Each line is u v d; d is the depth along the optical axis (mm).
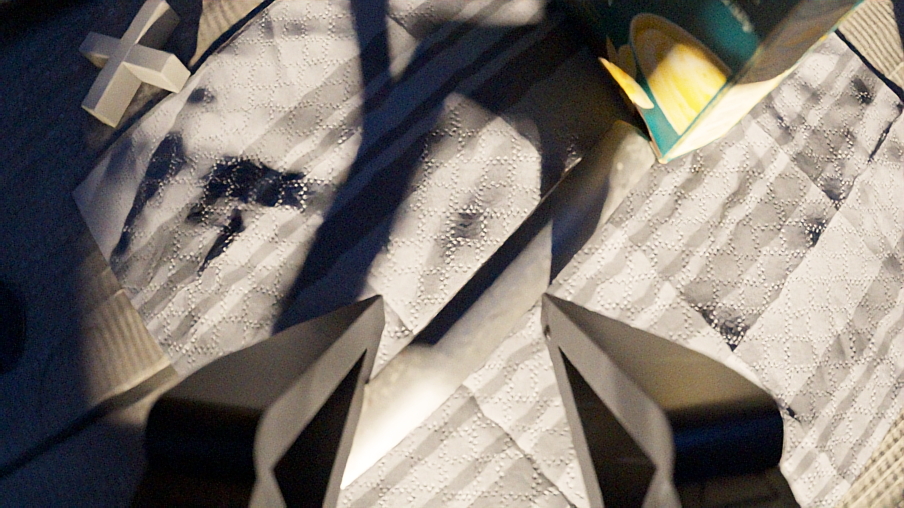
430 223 158
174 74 167
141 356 156
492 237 156
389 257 157
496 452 143
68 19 190
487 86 167
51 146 175
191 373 83
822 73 164
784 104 161
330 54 174
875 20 170
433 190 161
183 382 79
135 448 149
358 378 122
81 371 155
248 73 174
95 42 168
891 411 137
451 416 145
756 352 144
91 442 150
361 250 158
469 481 142
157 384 155
